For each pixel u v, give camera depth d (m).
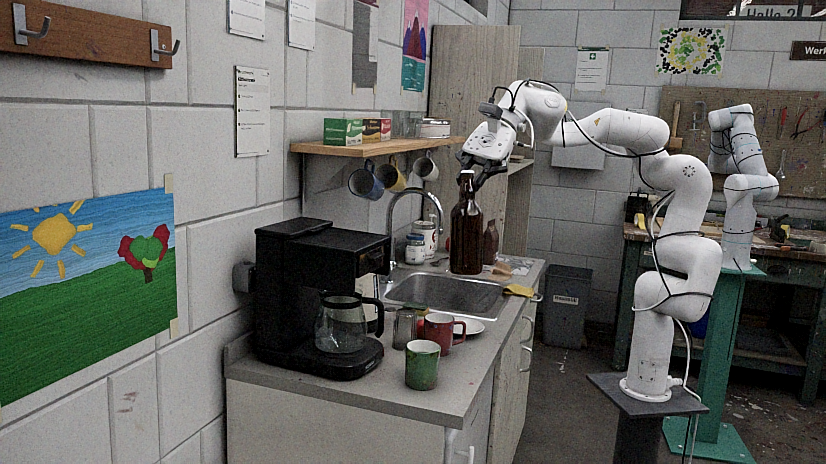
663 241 1.453
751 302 4.164
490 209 2.746
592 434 2.945
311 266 1.357
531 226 4.561
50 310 0.979
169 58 1.145
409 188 2.080
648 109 4.148
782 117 3.831
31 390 0.962
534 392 3.356
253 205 1.507
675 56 4.038
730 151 2.951
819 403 3.408
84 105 1.002
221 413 1.485
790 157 3.900
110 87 1.044
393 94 2.338
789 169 3.914
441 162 2.780
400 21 2.326
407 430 1.309
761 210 4.041
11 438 0.940
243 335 1.500
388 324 1.769
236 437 1.468
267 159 1.543
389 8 2.198
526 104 1.417
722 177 4.049
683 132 4.076
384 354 1.554
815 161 3.859
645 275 1.482
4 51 0.842
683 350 3.573
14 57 0.874
